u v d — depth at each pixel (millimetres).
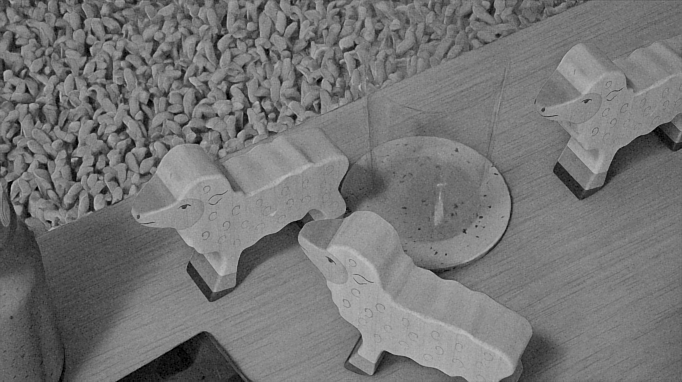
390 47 1450
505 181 849
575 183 840
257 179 761
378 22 1471
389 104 884
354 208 831
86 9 1452
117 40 1433
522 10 1447
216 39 1456
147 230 827
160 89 1406
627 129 816
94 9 1469
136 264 813
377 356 752
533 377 770
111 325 789
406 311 713
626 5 935
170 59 1425
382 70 1406
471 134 870
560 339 784
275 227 785
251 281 807
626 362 776
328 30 1464
